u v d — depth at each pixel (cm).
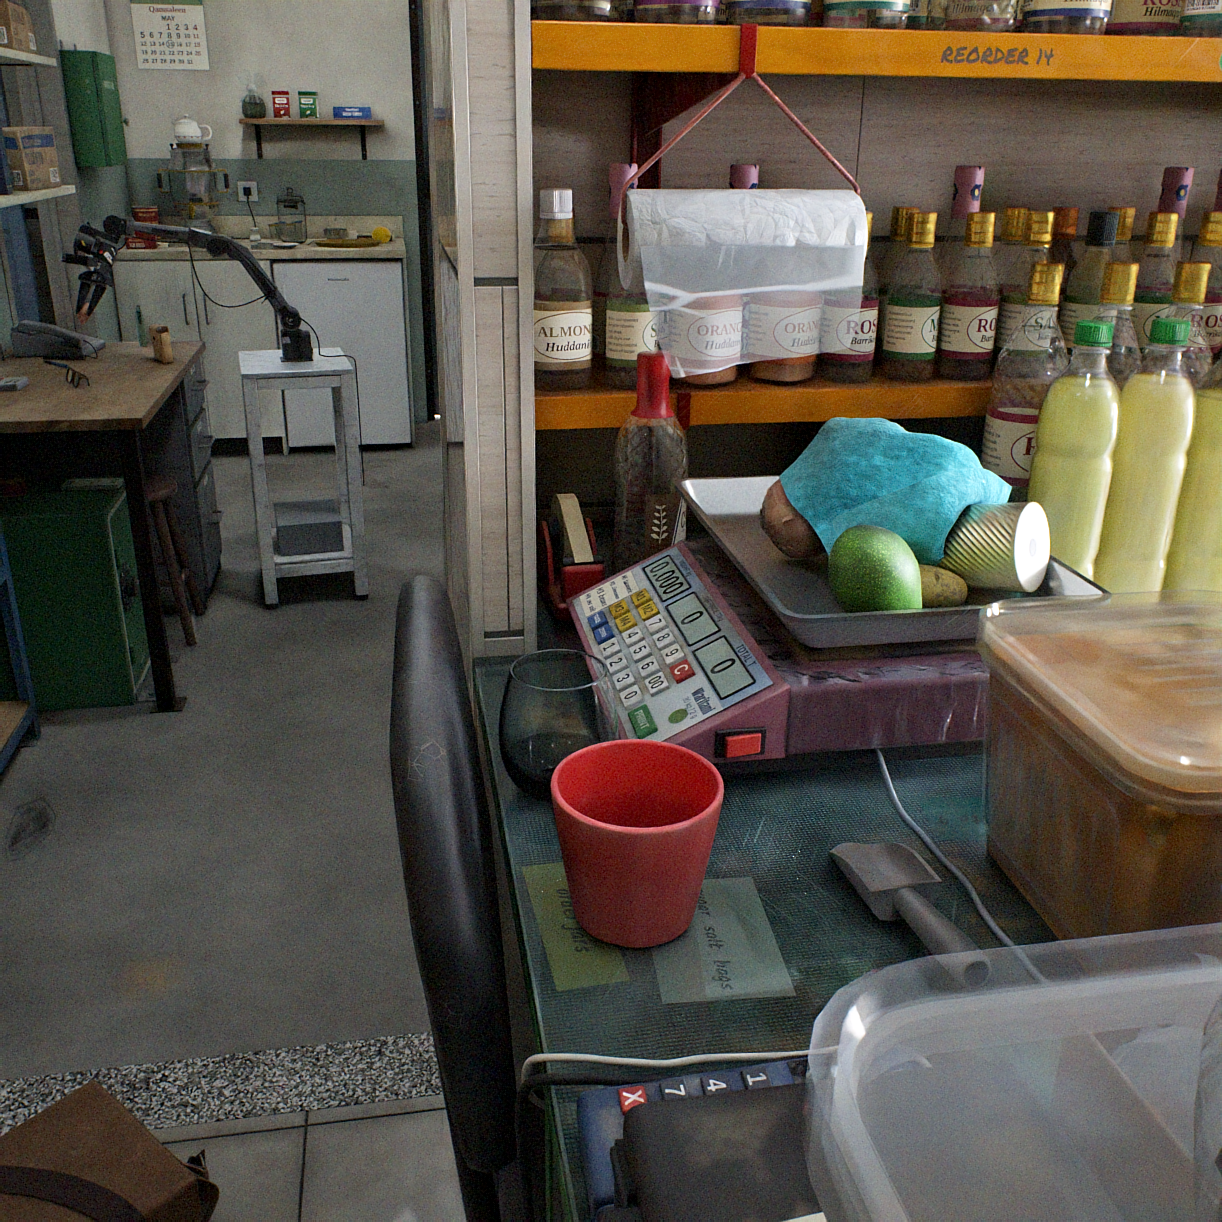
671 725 87.7
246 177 542.7
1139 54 101.8
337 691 311.9
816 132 138.4
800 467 98.8
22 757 277.7
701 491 114.5
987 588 92.9
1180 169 136.8
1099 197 147.2
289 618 358.0
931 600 90.8
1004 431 123.7
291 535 363.2
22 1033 193.4
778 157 138.7
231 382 517.4
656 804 77.3
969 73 99.9
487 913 78.1
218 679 318.0
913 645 91.0
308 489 486.0
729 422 125.6
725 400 124.6
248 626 352.0
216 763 276.0
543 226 137.0
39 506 287.7
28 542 283.0
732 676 89.6
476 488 105.8
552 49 93.7
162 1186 151.3
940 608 84.0
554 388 125.3
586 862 69.5
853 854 81.3
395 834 249.0
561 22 93.1
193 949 213.5
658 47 94.9
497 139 95.5
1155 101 143.9
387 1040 192.7
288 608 365.5
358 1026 195.7
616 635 104.3
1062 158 144.5
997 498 97.1
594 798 76.5
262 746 283.8
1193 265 121.0
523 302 100.4
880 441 94.2
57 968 208.4
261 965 209.7
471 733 98.1
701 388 126.1
